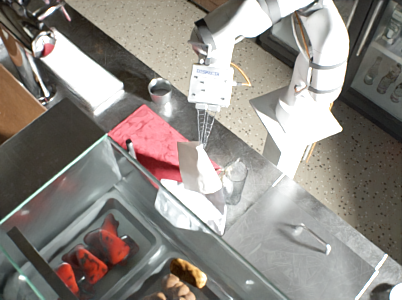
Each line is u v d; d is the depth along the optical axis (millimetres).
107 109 1372
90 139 813
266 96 1437
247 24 946
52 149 802
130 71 1449
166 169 1266
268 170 1269
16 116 1141
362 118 2454
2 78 1205
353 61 2166
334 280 1106
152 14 2852
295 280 1106
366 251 1150
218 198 1215
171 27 2793
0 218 734
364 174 2278
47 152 799
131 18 2834
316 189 2234
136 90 1410
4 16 1044
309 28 975
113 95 1391
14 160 790
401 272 1121
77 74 1412
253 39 2713
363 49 2033
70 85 1389
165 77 2589
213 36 966
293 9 965
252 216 1192
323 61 985
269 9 946
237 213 1203
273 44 2526
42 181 769
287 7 948
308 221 1186
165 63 2642
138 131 1329
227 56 1035
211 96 1048
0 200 750
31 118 1137
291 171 1668
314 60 1000
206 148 1304
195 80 1045
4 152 798
